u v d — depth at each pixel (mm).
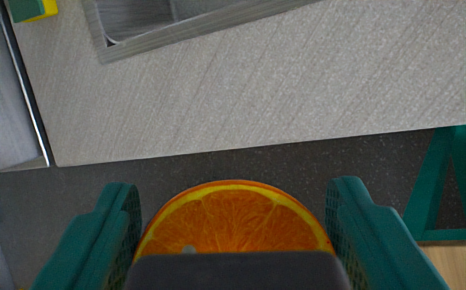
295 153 1454
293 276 57
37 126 673
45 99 637
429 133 1216
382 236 116
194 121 504
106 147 597
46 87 628
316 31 400
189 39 473
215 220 141
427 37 354
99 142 602
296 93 428
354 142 1336
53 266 109
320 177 1431
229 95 469
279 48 424
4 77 635
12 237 2615
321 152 1403
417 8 352
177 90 504
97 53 555
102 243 118
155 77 516
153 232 142
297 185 1485
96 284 104
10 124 636
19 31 624
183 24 472
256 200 141
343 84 401
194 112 501
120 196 143
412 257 108
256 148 1529
